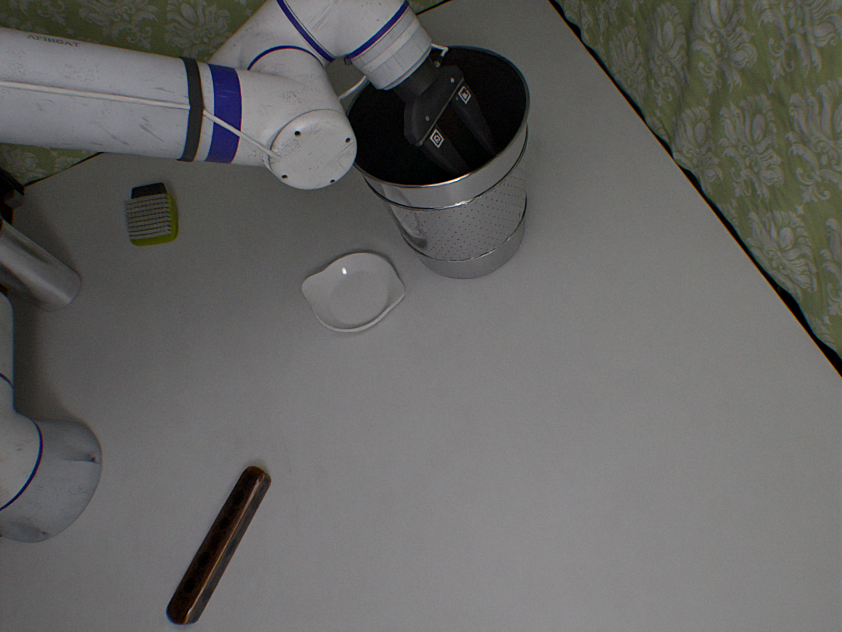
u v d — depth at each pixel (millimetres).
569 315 943
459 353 957
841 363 1073
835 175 681
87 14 1172
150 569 908
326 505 891
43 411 1098
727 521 759
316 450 936
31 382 1137
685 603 729
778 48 687
